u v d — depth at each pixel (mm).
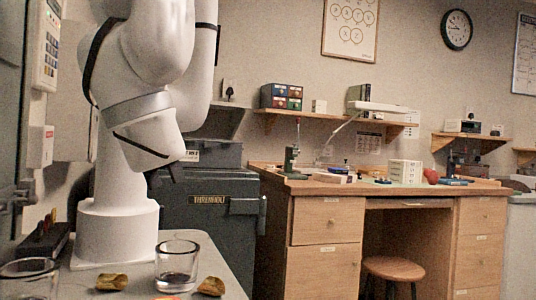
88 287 434
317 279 1503
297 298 1470
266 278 1642
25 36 582
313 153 2170
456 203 1818
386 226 2291
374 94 2330
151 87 361
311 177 1795
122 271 488
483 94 2709
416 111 2466
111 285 420
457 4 2576
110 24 340
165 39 331
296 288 1467
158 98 366
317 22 2155
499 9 2739
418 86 2467
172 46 336
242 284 1338
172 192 1230
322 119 2174
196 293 439
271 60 2052
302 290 1478
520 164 2852
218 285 441
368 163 2332
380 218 2321
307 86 2145
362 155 2312
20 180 582
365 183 1702
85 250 503
